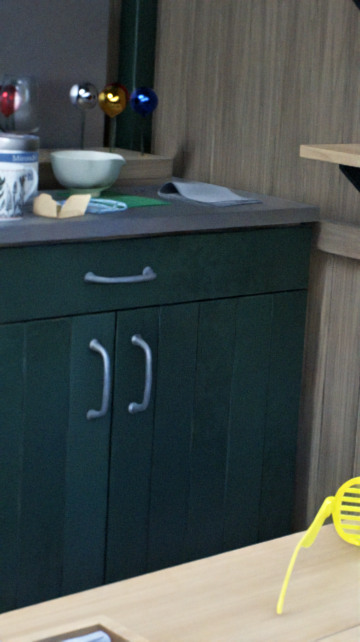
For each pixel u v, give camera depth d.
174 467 2.898
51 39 3.226
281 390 3.070
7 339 2.569
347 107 3.030
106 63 3.340
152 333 2.797
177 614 0.908
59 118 3.277
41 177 2.952
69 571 2.760
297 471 3.221
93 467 2.755
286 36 3.131
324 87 3.069
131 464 2.819
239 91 3.243
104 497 2.787
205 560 0.998
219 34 3.272
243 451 3.024
